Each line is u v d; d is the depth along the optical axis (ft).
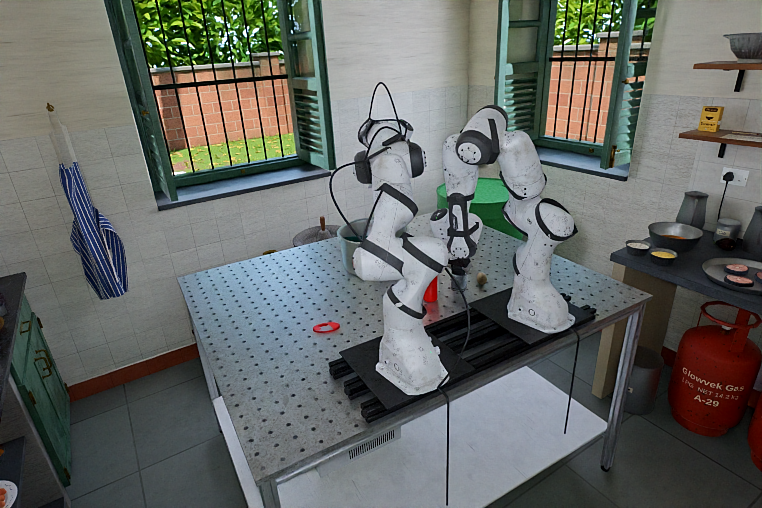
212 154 29.629
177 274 9.208
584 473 6.832
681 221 7.539
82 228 7.809
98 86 7.539
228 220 9.406
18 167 7.325
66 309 8.346
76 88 7.394
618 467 6.894
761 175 6.888
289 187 9.883
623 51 7.670
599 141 24.771
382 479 6.046
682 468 6.819
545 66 10.886
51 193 7.666
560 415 6.892
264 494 3.646
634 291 5.751
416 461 6.277
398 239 4.001
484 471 6.073
